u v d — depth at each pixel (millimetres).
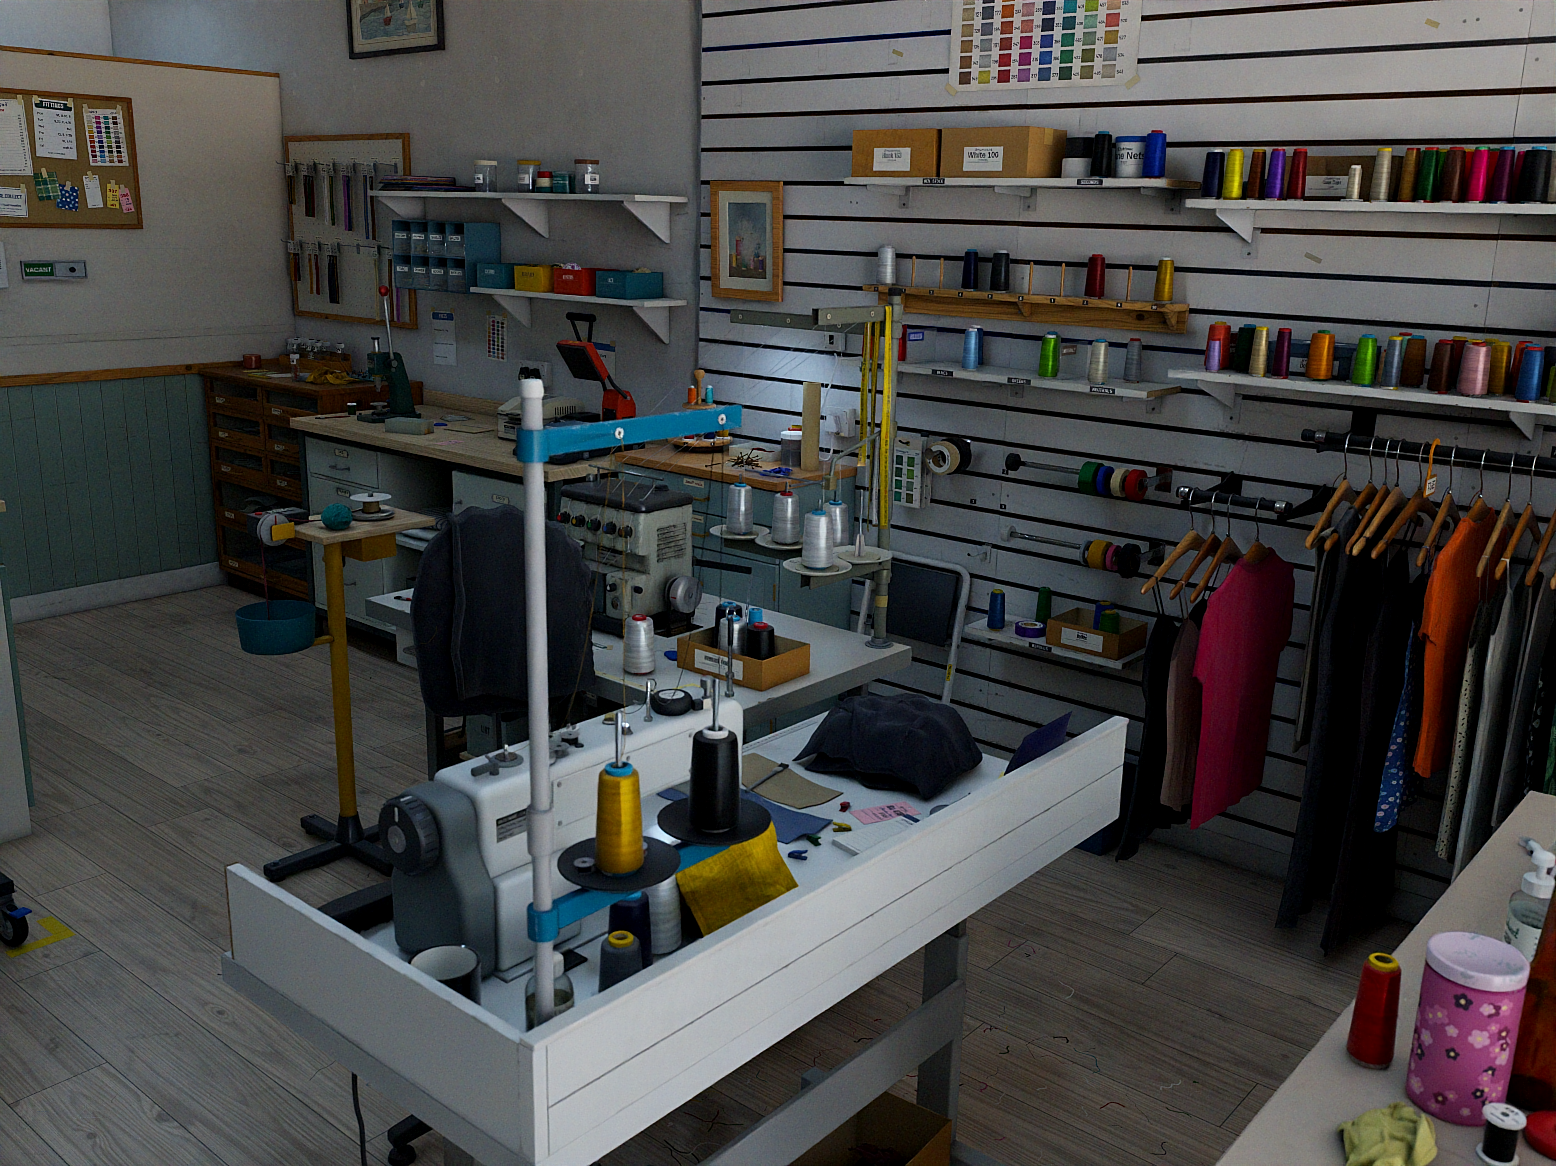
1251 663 3285
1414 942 1641
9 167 5167
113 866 3524
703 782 1467
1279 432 3403
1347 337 3259
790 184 4253
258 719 4548
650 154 4610
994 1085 2726
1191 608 3636
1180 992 3075
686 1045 1471
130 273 5587
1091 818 2150
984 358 3904
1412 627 2850
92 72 5339
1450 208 2857
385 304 5046
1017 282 3793
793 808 2136
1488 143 3010
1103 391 3471
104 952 3122
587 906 1364
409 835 1569
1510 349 2911
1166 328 3525
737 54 4276
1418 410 3187
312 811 3872
